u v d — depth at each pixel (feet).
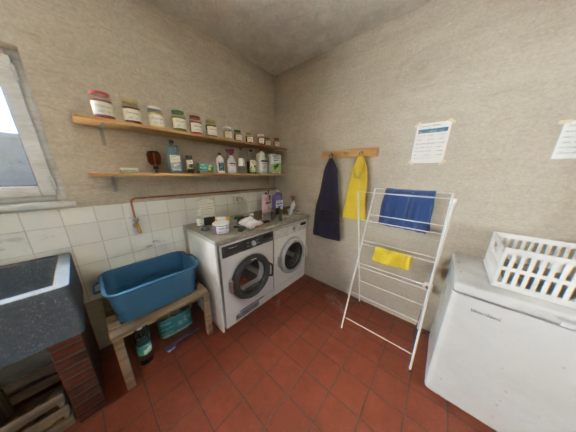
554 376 2.691
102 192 4.233
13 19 3.077
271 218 6.430
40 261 3.624
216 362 4.464
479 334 3.152
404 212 4.944
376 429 3.349
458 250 4.638
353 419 3.477
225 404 3.668
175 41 4.736
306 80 6.468
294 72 6.721
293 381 4.084
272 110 7.569
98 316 4.597
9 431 2.824
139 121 4.015
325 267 7.531
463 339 3.314
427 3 4.164
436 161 4.578
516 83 3.583
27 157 3.590
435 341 3.811
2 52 3.195
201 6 4.333
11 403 3.378
